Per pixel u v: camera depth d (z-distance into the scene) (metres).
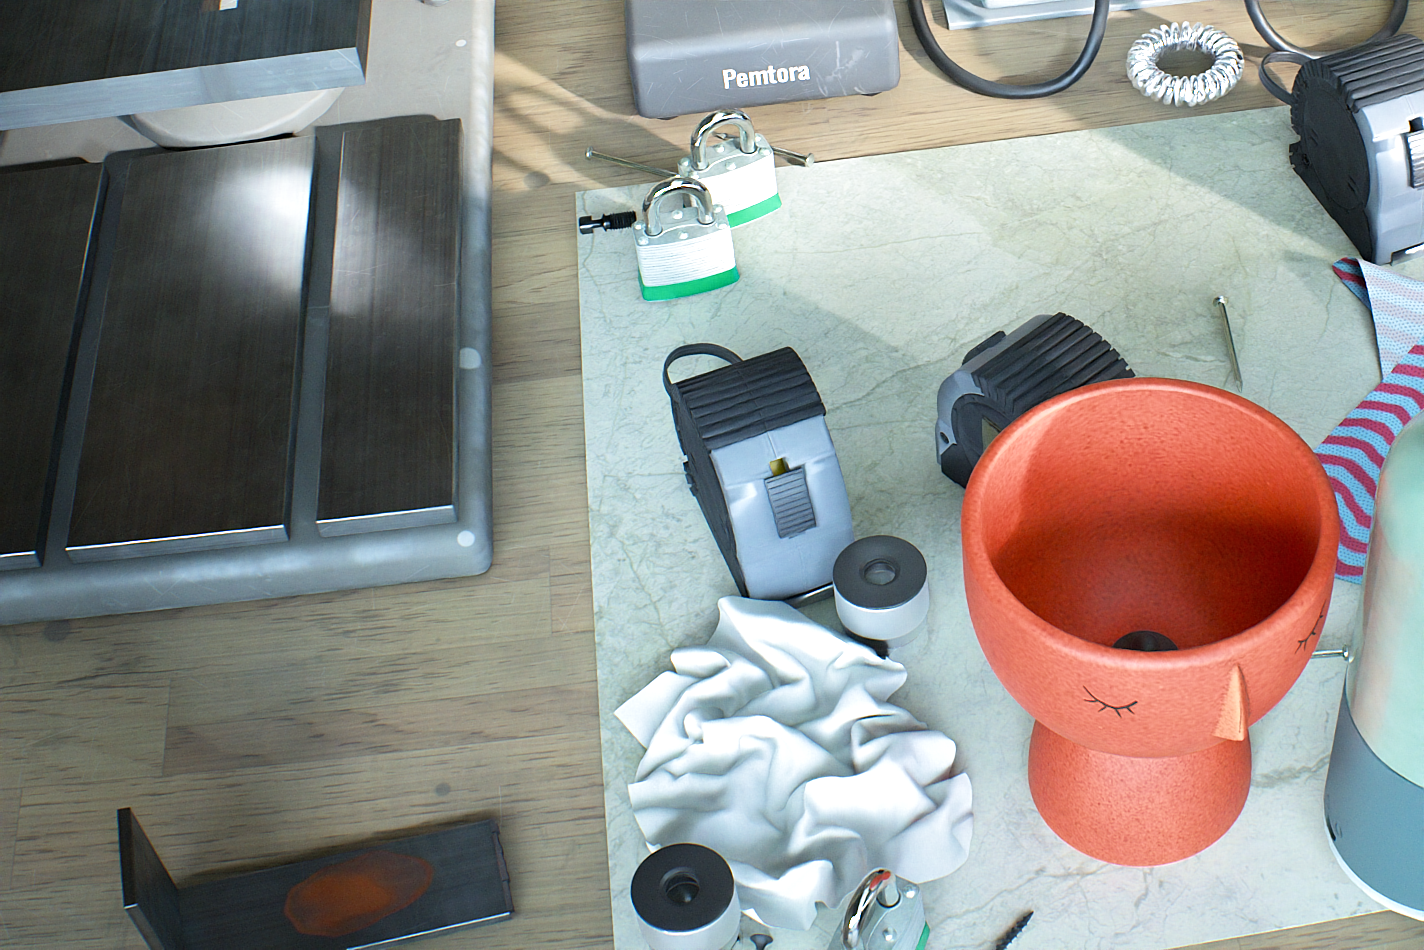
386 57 1.061
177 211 0.967
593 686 0.822
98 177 0.985
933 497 0.888
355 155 0.994
